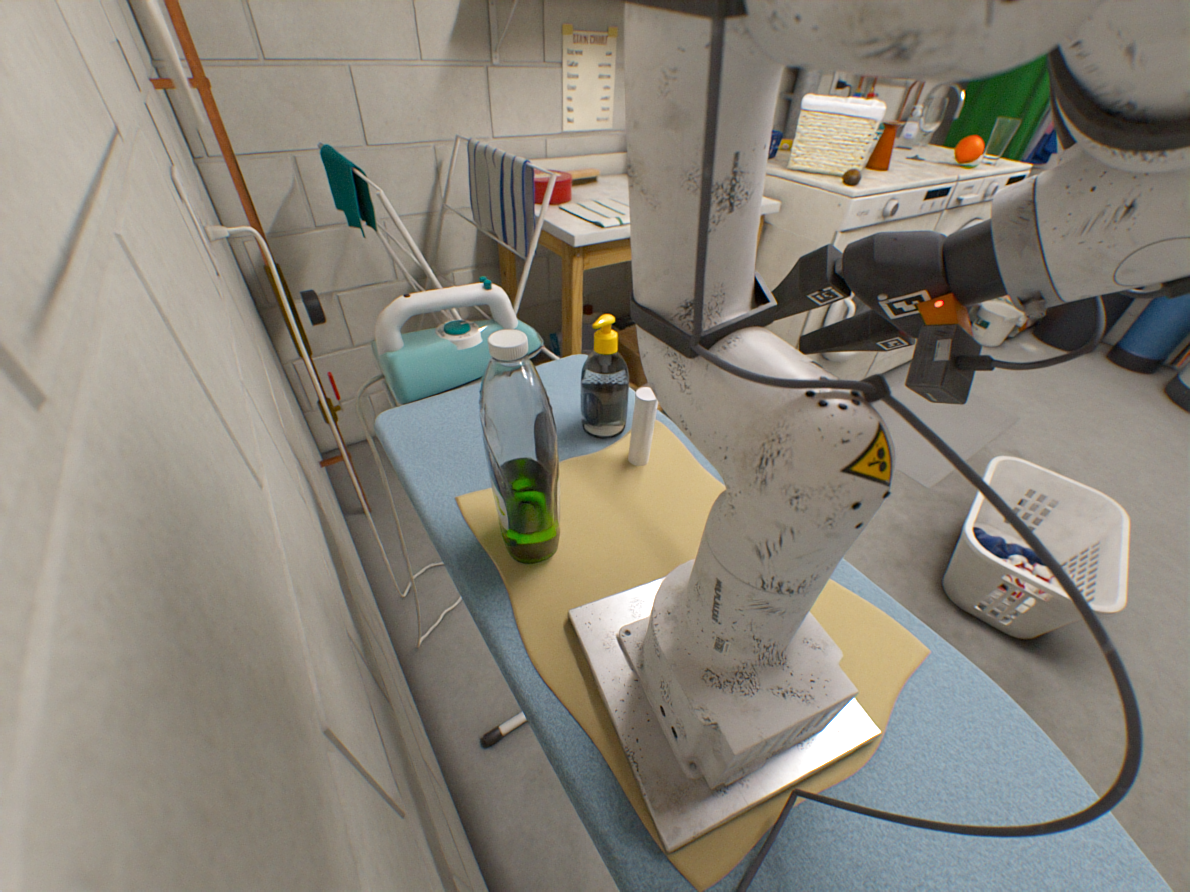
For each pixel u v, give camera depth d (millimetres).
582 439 664
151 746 105
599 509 567
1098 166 242
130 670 109
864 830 344
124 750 95
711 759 334
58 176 188
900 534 1727
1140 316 2673
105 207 251
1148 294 273
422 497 570
